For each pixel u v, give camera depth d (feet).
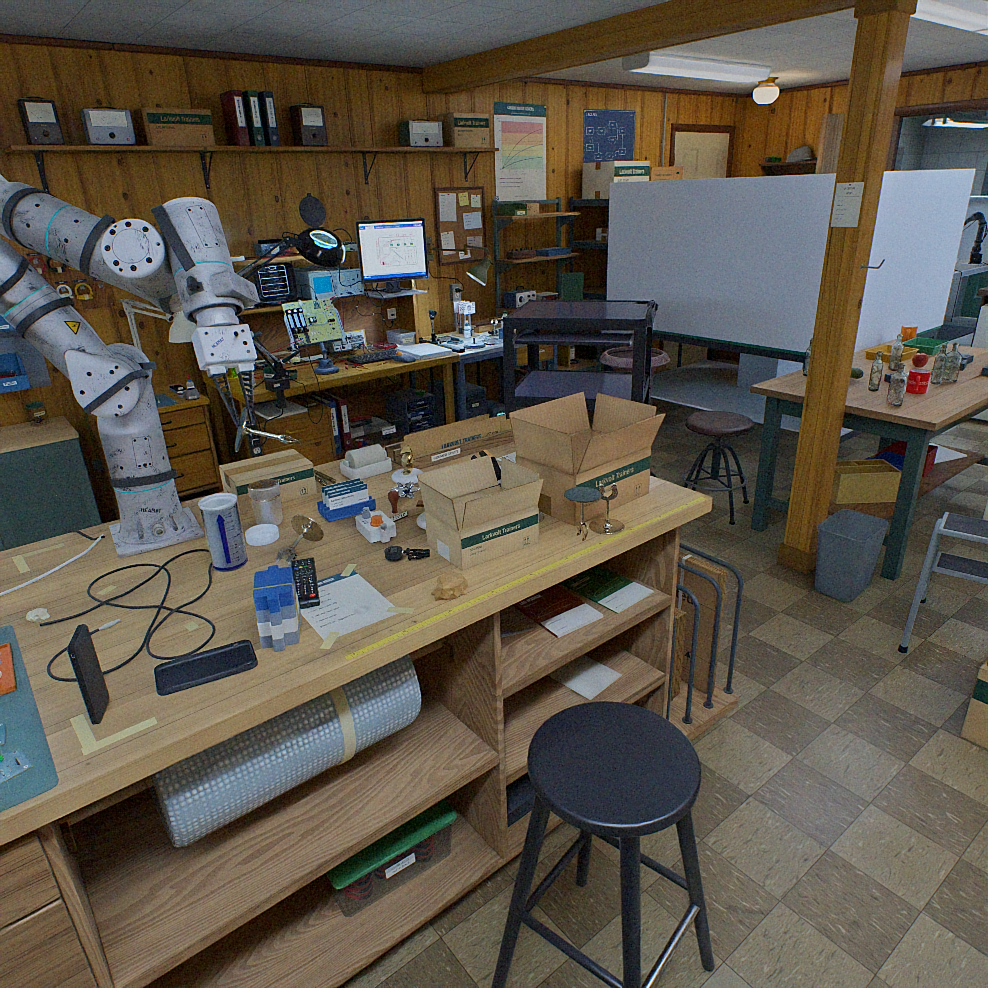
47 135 10.245
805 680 8.092
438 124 13.767
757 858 5.991
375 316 14.090
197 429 11.196
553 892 5.767
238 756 4.067
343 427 12.765
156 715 3.509
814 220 12.259
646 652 6.511
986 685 6.871
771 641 8.797
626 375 12.462
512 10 9.647
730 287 13.854
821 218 12.158
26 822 3.011
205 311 3.896
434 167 14.651
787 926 5.437
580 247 17.231
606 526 5.229
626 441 5.301
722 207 13.522
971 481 13.131
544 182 16.519
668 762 4.248
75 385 4.528
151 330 12.186
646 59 13.112
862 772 6.815
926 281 13.830
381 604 4.382
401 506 5.747
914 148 27.029
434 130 13.763
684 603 7.605
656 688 6.538
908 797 6.523
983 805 6.412
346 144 13.368
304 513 5.686
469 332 14.328
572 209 17.087
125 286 4.269
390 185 14.158
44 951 3.340
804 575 10.231
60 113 10.556
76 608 4.466
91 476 12.268
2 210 4.076
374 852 5.208
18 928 3.228
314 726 4.330
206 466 11.457
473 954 5.321
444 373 13.507
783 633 8.943
